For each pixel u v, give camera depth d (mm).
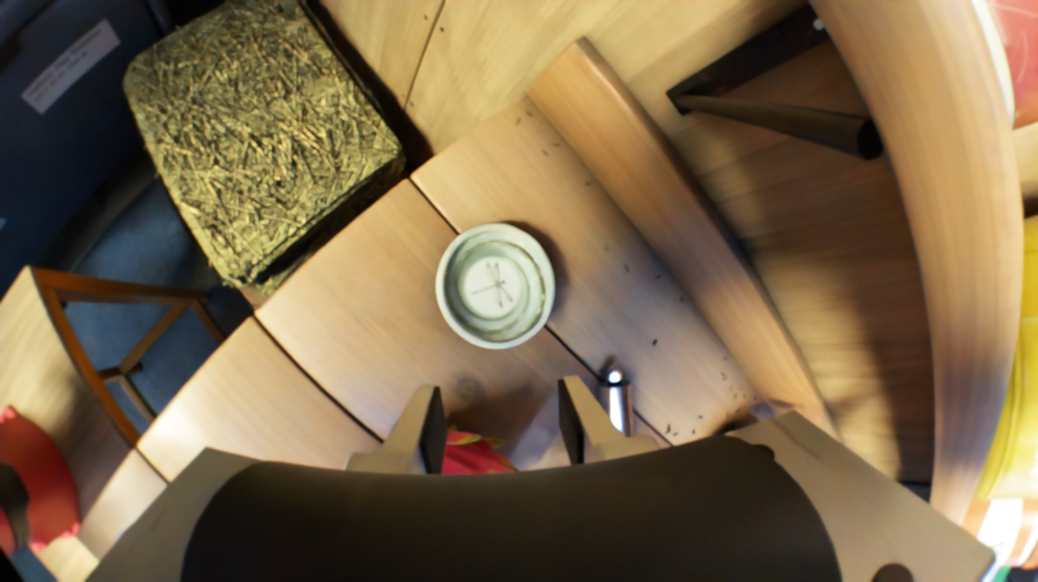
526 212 326
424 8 382
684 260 369
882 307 256
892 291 241
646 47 263
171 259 704
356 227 250
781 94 220
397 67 507
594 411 95
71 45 194
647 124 298
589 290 341
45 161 235
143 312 618
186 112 328
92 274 525
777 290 336
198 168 337
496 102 422
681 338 388
